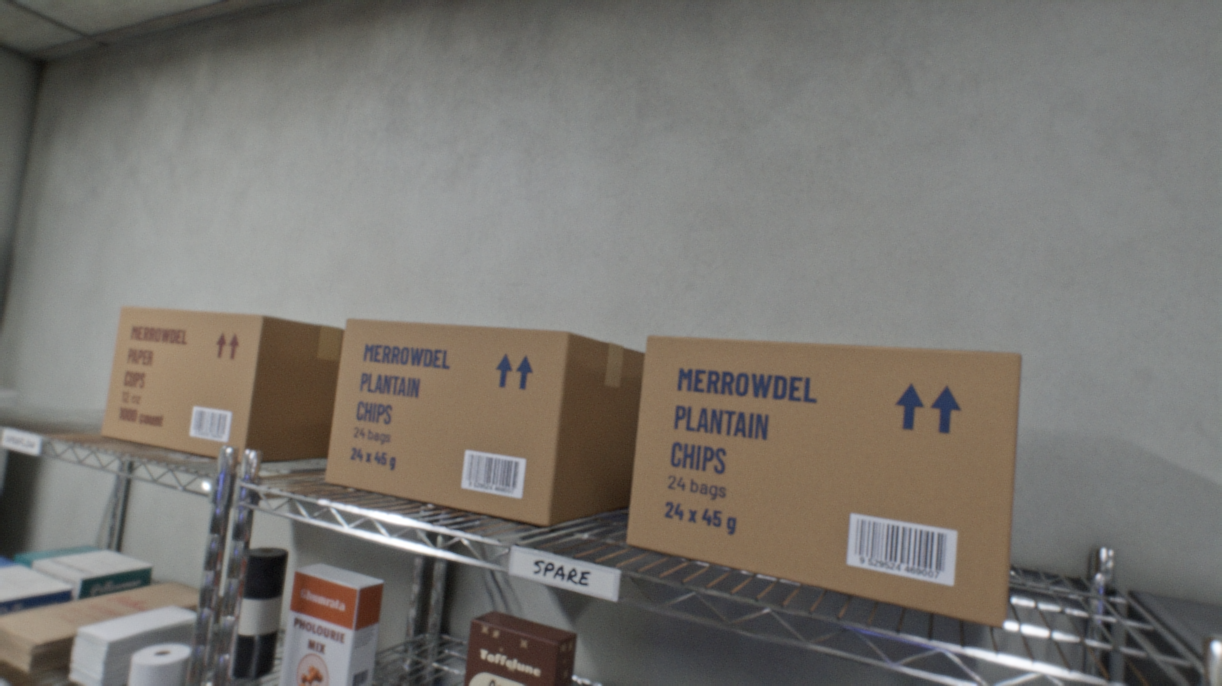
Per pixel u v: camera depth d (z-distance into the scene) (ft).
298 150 5.449
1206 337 2.796
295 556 4.979
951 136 3.309
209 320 3.748
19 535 6.689
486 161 4.580
